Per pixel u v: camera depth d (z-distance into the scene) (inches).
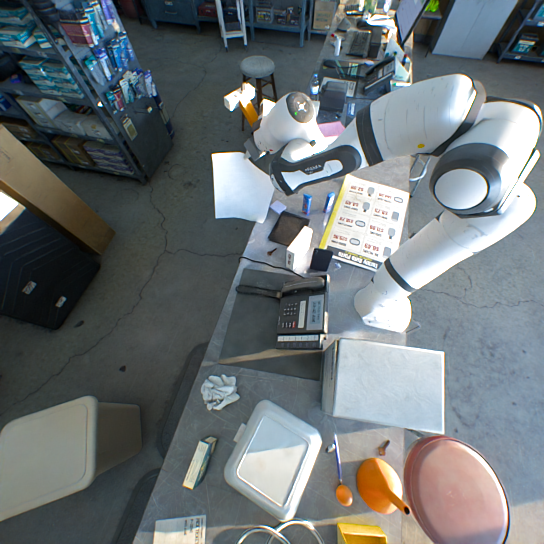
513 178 13.73
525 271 86.24
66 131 88.31
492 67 151.72
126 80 81.64
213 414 31.31
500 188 13.14
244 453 26.78
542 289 83.13
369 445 29.99
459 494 34.09
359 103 63.40
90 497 57.46
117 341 73.81
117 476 59.27
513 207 15.38
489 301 80.94
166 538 26.00
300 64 150.96
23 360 71.08
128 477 59.21
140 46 159.48
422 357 25.23
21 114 85.59
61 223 71.92
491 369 71.28
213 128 121.23
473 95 13.93
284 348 33.16
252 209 45.46
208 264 86.20
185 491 27.83
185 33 168.77
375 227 44.84
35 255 61.82
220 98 133.22
